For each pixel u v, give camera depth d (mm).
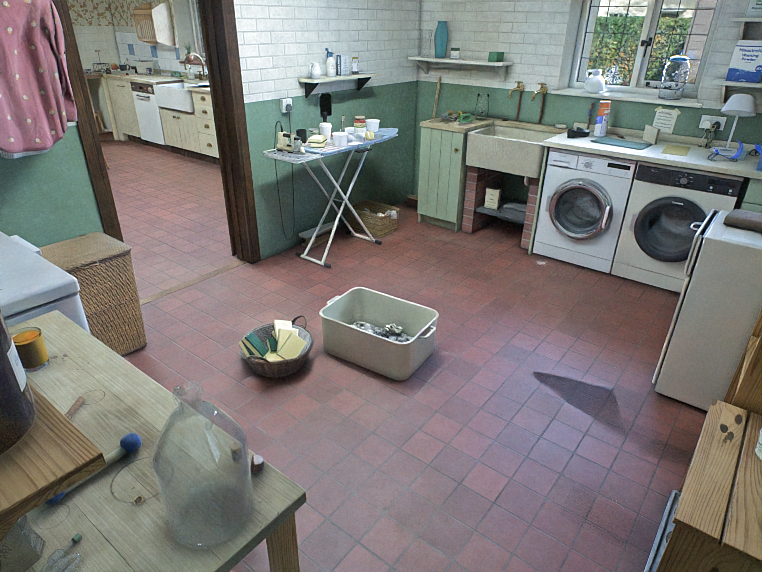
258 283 3598
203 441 1200
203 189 5517
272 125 3650
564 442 2284
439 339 3004
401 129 4865
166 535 982
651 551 1766
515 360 2830
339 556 1785
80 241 2673
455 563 1769
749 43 3156
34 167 2561
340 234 4433
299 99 3774
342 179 4413
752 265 2119
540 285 3636
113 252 2577
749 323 2203
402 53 4545
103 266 2555
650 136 3672
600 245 3753
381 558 1781
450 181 4333
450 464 2162
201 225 4572
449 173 4314
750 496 1439
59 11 2441
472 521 1918
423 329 2651
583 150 3541
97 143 2751
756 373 1729
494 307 3348
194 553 950
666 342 2452
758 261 2101
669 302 3443
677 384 2491
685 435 2335
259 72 3433
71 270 2435
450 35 4481
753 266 2119
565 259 3962
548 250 4023
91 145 2730
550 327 3140
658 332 3107
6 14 2133
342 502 1984
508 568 1756
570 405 2505
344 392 2566
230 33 3171
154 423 1251
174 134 6662
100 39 7588
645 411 2475
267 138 3649
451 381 2657
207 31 3275
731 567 1336
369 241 4304
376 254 4069
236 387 2588
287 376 2673
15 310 1657
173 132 6660
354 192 4593
